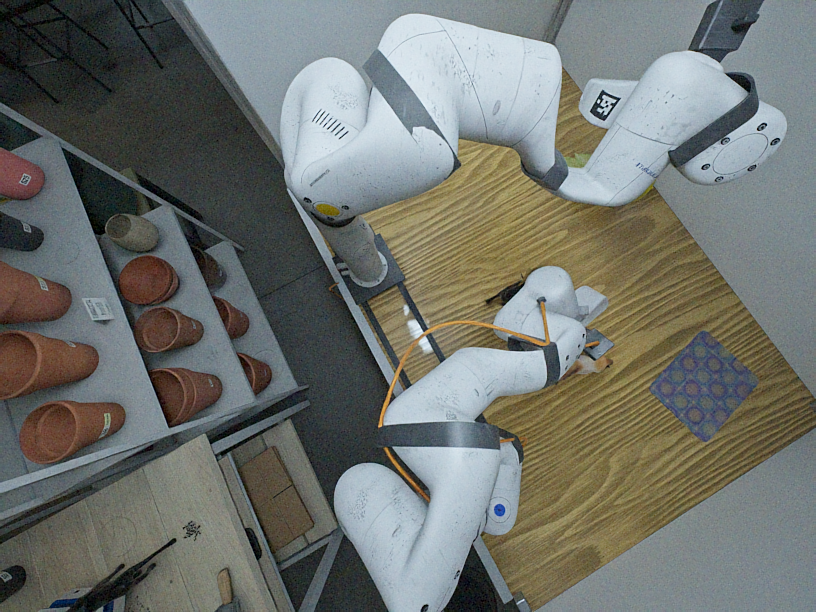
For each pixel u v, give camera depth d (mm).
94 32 2046
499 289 891
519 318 448
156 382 949
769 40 589
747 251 799
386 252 887
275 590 819
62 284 758
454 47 223
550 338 409
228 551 732
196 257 1514
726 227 815
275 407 1616
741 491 759
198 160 1872
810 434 804
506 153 965
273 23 589
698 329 863
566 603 728
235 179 1846
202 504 751
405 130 212
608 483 798
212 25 546
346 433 1589
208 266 1402
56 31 2051
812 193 639
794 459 764
